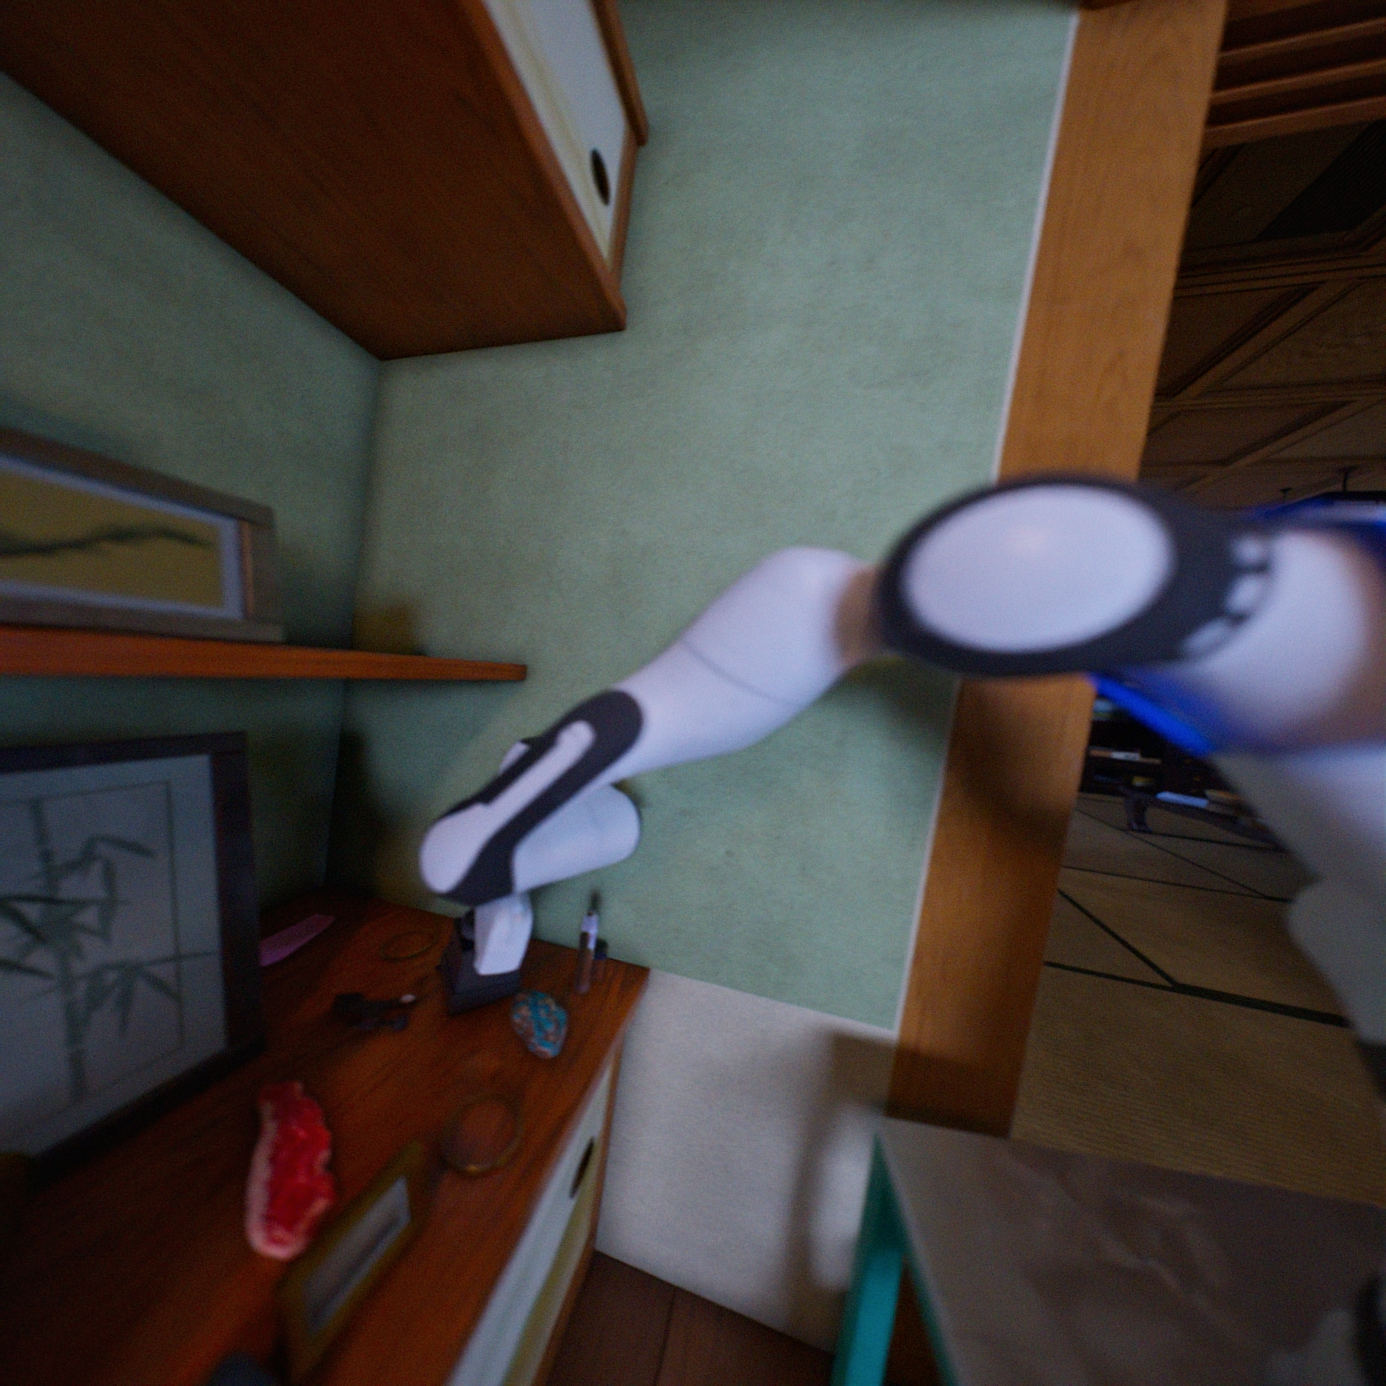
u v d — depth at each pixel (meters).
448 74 0.323
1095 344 0.432
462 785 0.624
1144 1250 0.298
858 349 0.487
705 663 0.270
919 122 0.469
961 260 0.461
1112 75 0.426
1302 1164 0.769
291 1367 0.219
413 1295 0.256
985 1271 0.281
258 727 0.574
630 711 0.268
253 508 0.325
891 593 0.175
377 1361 0.232
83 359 0.400
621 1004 0.492
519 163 0.377
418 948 0.558
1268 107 0.479
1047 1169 0.345
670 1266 0.555
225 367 0.491
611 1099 0.551
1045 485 0.146
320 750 0.654
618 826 0.386
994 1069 0.461
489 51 0.311
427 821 0.640
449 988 0.471
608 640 0.565
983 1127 0.464
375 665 0.382
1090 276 0.432
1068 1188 0.333
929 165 0.467
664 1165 0.556
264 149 0.382
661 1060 0.555
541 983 0.514
